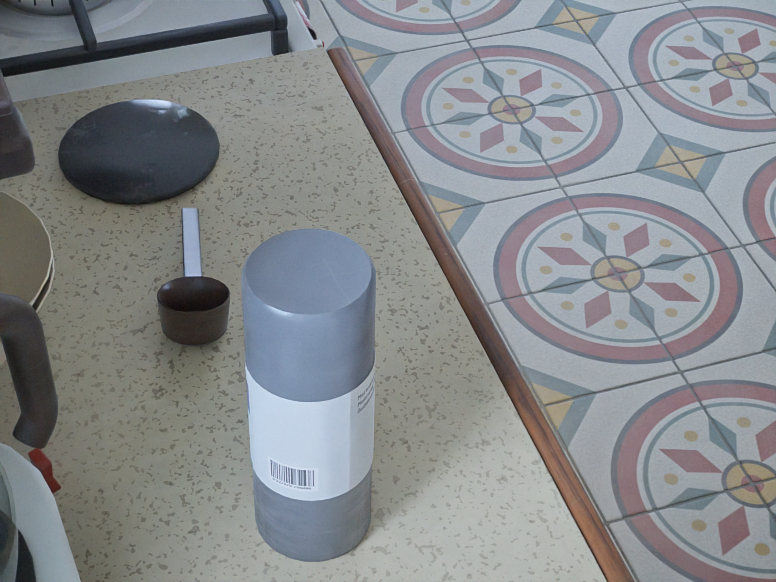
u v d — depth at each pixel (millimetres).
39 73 1057
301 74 1019
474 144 2427
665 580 1843
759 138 2454
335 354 642
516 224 2294
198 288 850
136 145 950
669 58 2603
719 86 2550
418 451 791
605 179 2373
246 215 918
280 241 657
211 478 775
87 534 749
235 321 855
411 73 2557
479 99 2510
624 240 2274
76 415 803
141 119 969
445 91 2524
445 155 2406
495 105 2500
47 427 690
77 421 800
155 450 787
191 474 777
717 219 2312
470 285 880
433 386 823
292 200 928
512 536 754
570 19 2679
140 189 923
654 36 2649
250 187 936
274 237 658
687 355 2109
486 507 766
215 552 743
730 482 1952
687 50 2621
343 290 638
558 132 2453
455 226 2288
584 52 2610
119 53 1027
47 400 680
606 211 2319
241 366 830
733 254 2257
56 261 886
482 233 2278
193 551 743
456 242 2263
